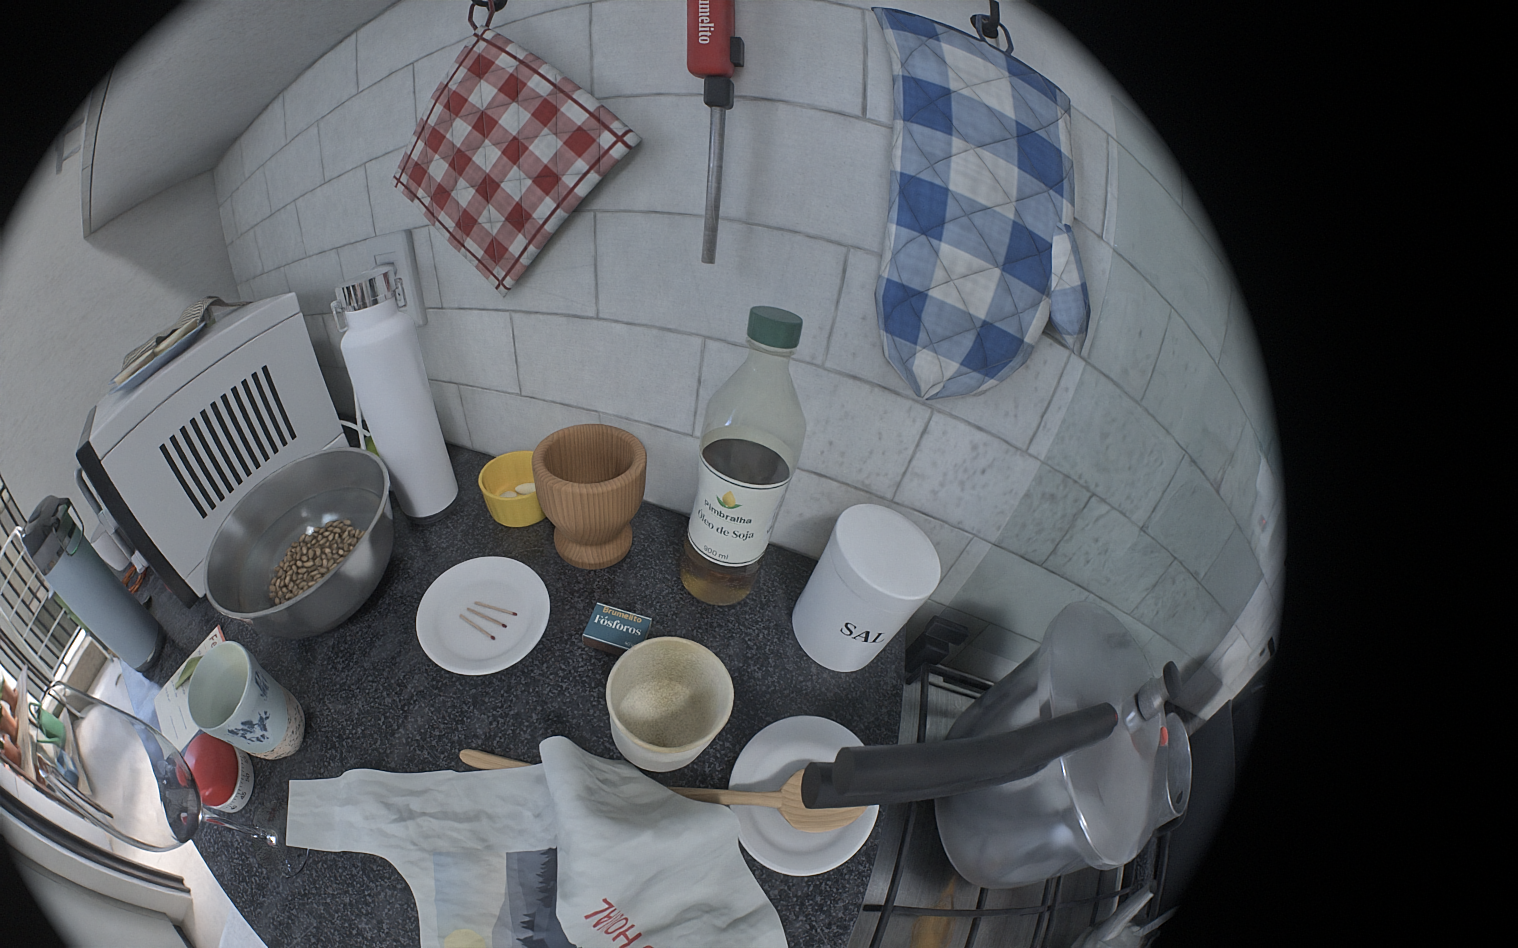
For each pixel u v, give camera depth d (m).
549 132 0.217
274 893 0.174
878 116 0.135
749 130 0.186
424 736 0.292
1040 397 0.193
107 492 0.208
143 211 0.243
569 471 0.409
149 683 0.275
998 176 0.102
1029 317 0.150
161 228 0.310
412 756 0.279
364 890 0.198
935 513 0.310
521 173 0.248
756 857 0.215
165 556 0.298
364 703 0.307
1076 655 0.144
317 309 0.500
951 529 0.309
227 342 0.305
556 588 0.395
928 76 0.081
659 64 0.167
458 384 0.483
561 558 0.420
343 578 0.290
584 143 0.216
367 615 0.370
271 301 0.349
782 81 0.147
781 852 0.220
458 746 0.289
